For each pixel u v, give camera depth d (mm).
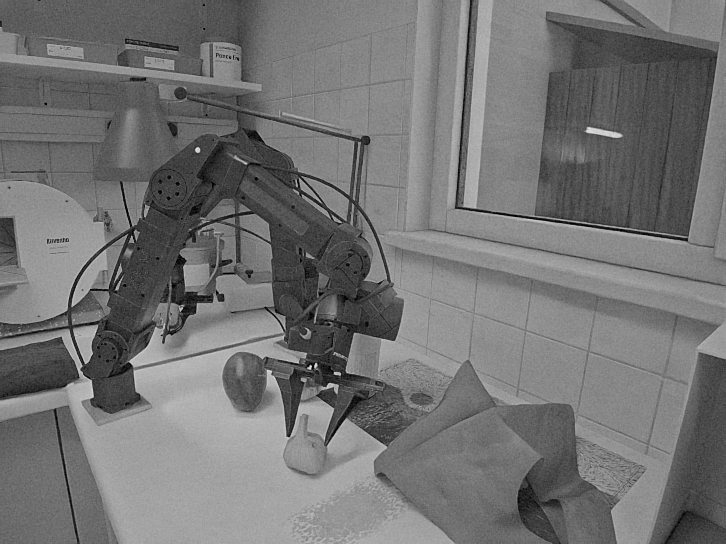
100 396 667
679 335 583
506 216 871
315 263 605
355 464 598
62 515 818
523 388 779
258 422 685
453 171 951
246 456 604
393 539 476
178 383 790
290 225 598
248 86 1262
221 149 581
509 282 777
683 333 579
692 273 625
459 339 877
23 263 903
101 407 677
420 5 870
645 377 622
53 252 935
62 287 959
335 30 1065
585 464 607
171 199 582
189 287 1263
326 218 622
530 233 817
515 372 788
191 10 1338
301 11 1162
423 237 897
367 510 516
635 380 633
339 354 599
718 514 478
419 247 889
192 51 1365
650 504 531
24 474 764
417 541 474
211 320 1104
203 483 547
